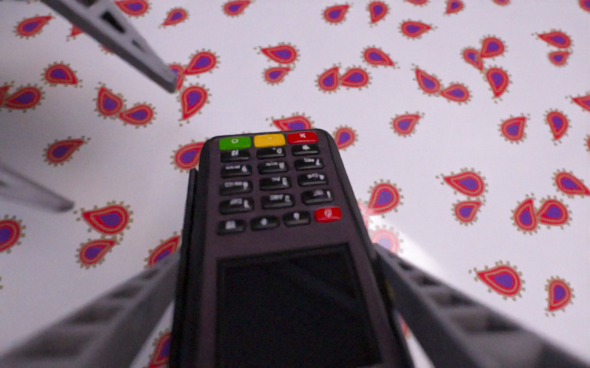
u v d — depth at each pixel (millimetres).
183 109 264
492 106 285
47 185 235
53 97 260
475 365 60
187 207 131
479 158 266
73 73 269
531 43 314
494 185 258
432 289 90
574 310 228
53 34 281
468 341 66
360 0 319
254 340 96
